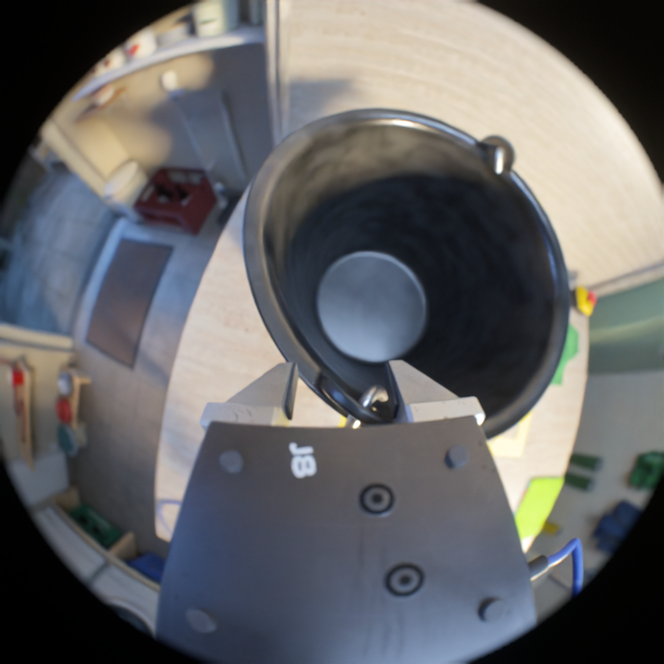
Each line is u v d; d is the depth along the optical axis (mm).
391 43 164
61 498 551
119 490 858
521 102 172
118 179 740
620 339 476
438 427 61
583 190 243
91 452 861
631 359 517
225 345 376
